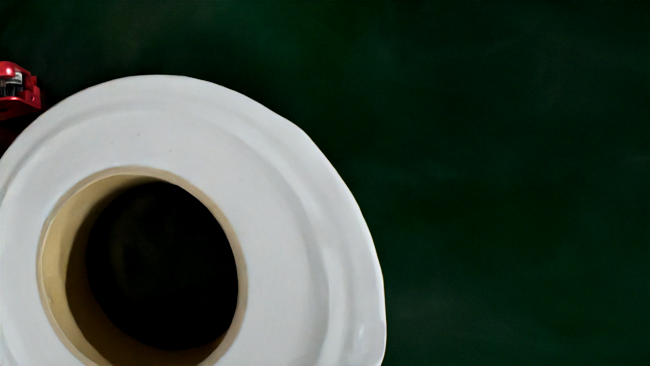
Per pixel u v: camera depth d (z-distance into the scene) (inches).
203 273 8.41
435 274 6.75
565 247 6.17
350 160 7.46
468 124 6.79
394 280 6.98
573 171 6.23
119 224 9.38
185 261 8.61
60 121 8.04
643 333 5.79
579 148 6.23
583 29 6.37
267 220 6.15
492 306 6.42
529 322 6.24
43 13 11.08
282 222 6.06
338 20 7.81
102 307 9.33
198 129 6.79
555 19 6.51
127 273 9.16
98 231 9.60
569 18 6.44
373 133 7.35
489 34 6.81
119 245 9.32
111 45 10.01
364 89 7.49
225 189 6.48
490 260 6.49
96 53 10.18
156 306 8.77
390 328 6.93
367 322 5.47
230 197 6.44
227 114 6.60
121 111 7.43
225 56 8.72
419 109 7.09
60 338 7.51
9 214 8.33
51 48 10.82
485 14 6.87
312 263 5.83
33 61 11.04
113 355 7.72
